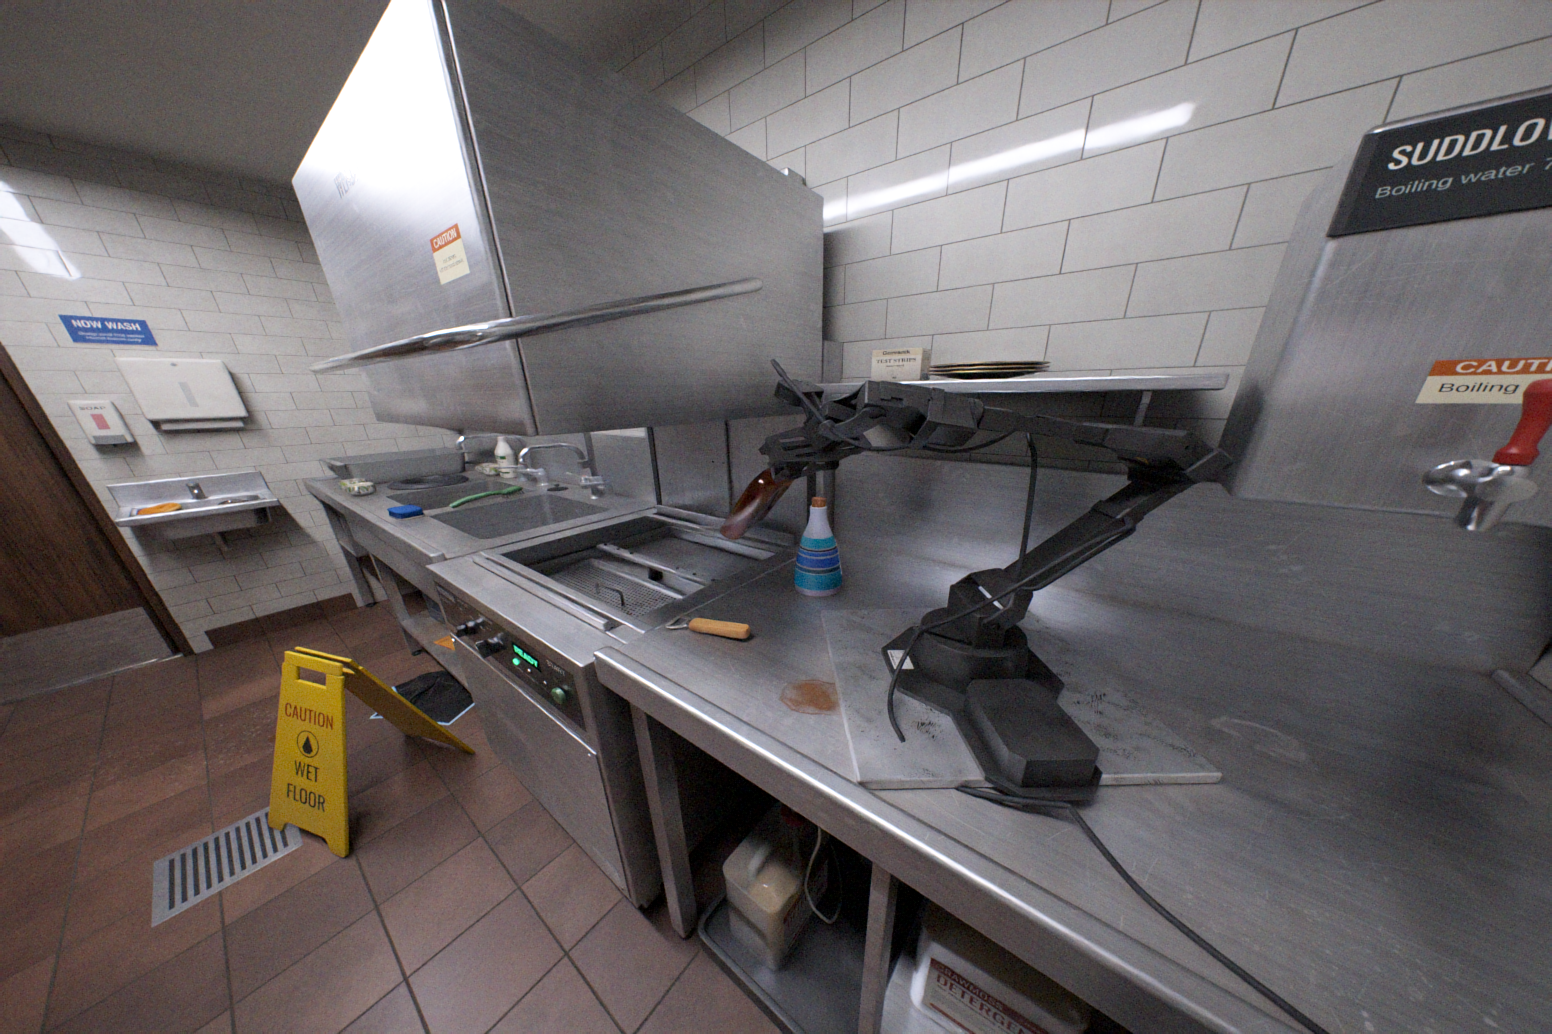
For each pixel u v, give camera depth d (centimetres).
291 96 126.9
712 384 72.3
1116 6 61.0
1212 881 34.5
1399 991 28.1
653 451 140.7
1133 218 66.3
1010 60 69.0
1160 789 42.5
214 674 175.4
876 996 51.8
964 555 95.1
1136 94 62.3
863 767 43.8
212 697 161.8
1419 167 38.3
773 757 44.8
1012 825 39.2
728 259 69.5
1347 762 45.2
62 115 133.8
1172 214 63.8
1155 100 61.5
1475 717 50.9
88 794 122.7
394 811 116.3
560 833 109.8
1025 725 43.3
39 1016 78.5
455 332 42.6
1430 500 43.6
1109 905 33.0
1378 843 37.2
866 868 98.2
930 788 42.9
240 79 119.9
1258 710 52.5
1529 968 29.2
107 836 110.8
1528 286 37.2
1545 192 35.3
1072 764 39.5
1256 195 58.8
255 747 138.3
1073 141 67.6
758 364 80.0
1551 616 53.5
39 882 100.4
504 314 47.2
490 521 159.2
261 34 105.2
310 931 90.4
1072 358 75.9
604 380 57.6
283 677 109.6
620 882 84.9
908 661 59.5
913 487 97.2
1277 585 67.1
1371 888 33.9
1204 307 64.8
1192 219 62.8
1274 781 43.1
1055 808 40.7
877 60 79.4
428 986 81.7
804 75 87.4
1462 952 30.0
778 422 108.2
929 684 54.9
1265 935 31.1
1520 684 53.9
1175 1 57.9
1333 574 63.2
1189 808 40.5
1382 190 39.7
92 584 168.9
